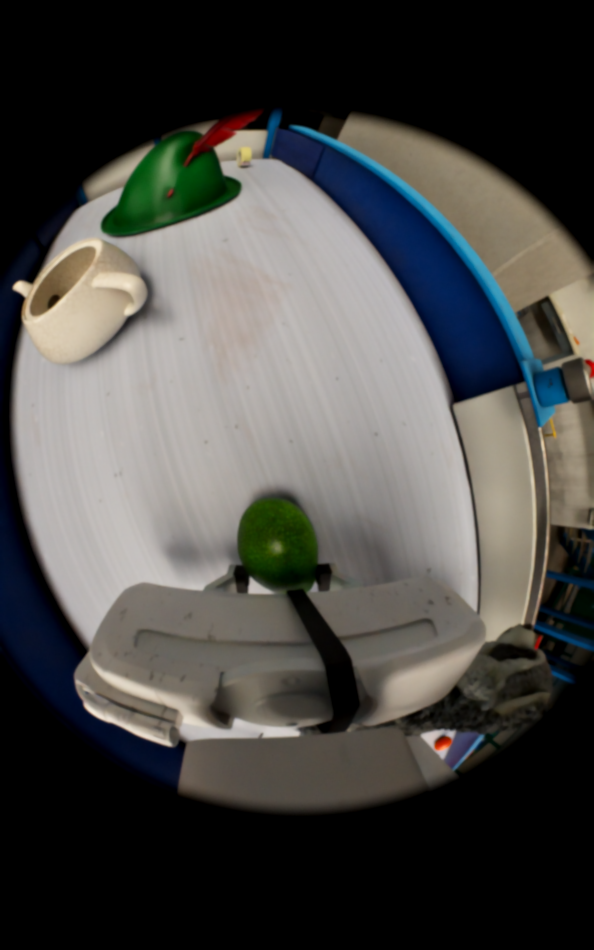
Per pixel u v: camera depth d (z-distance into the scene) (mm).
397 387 221
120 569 154
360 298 219
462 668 55
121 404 161
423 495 223
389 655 69
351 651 77
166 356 171
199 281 179
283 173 212
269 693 55
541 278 140
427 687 54
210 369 181
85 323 106
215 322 182
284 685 55
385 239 210
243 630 87
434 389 234
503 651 99
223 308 184
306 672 55
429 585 114
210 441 179
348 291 216
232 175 188
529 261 113
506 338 146
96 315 110
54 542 134
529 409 138
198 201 161
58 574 132
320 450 199
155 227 157
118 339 159
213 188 156
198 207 171
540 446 136
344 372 208
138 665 52
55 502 138
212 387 181
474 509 244
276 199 204
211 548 175
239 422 185
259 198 198
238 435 184
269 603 108
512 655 86
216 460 179
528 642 91
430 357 236
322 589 155
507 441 172
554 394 104
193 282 177
